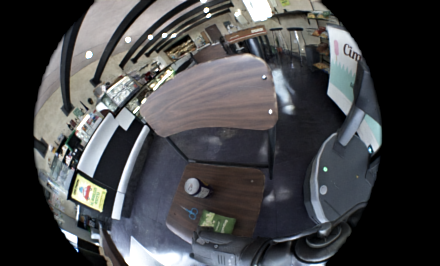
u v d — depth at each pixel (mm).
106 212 685
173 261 449
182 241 599
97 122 948
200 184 316
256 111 200
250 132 998
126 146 1367
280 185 581
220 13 3341
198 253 96
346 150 222
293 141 702
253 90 170
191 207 376
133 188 1320
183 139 1477
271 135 237
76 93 1224
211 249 92
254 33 1992
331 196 192
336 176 220
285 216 424
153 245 621
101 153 924
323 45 429
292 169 592
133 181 1370
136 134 1597
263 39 2517
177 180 1083
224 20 4220
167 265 413
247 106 203
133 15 741
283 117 881
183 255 489
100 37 946
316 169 328
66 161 820
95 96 1922
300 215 362
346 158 206
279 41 1690
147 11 1415
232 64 152
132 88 3345
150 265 408
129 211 1068
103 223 1049
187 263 418
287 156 671
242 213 278
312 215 261
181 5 1381
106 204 747
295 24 708
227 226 257
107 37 1223
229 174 397
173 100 288
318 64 668
